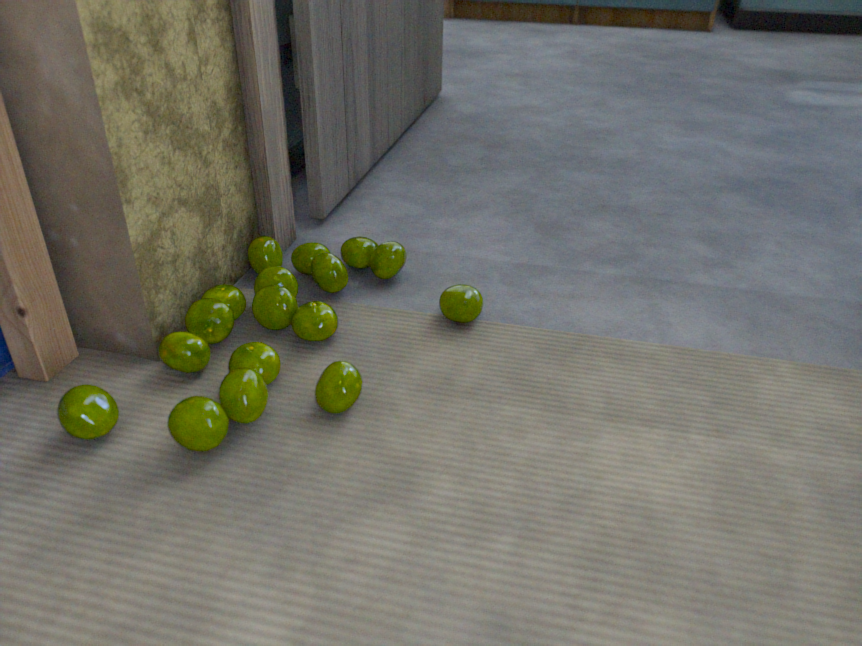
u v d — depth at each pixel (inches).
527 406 31.55
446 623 22.22
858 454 29.12
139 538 24.87
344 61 47.05
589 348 35.57
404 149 62.00
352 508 26.24
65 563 23.92
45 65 27.33
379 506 26.35
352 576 23.66
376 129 56.08
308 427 30.12
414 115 67.26
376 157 57.11
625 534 25.34
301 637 21.71
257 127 39.13
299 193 52.87
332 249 44.85
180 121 33.10
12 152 28.75
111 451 28.62
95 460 28.16
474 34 110.48
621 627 22.13
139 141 30.30
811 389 32.83
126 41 28.61
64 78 27.39
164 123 31.89
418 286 40.85
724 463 28.52
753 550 24.76
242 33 36.58
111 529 25.20
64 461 28.09
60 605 22.54
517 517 25.97
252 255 40.30
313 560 24.19
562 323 37.59
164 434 29.56
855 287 41.39
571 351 35.33
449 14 122.75
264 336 36.13
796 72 90.26
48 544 24.59
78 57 26.75
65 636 21.62
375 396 32.02
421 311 38.47
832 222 49.50
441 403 31.66
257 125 39.07
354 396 29.94
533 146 62.94
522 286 41.01
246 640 21.59
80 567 23.79
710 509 26.38
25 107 28.52
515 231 47.48
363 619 22.29
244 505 26.26
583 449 29.18
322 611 22.50
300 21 40.96
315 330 34.60
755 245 46.12
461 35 109.56
